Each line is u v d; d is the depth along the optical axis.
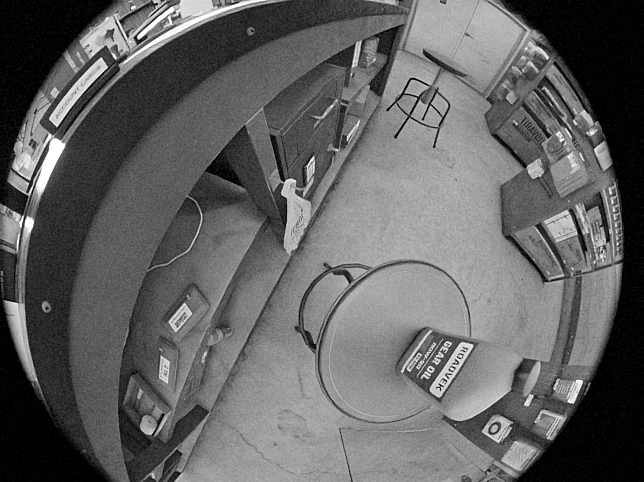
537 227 0.734
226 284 0.494
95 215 0.074
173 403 0.382
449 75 1.802
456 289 0.299
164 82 0.071
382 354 0.272
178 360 0.429
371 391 0.255
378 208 1.098
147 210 0.126
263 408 0.805
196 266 0.505
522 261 1.011
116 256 0.105
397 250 1.035
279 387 0.846
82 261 0.069
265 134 0.245
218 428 0.739
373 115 1.315
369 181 1.144
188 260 0.509
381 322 0.287
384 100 1.387
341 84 0.512
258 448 0.709
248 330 0.839
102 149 0.057
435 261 1.019
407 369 0.228
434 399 0.140
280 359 0.889
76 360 0.050
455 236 1.060
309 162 0.647
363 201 1.108
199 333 0.456
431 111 1.393
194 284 0.491
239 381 0.847
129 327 0.442
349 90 0.708
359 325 0.287
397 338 0.278
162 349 0.421
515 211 0.941
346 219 1.078
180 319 0.449
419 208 1.103
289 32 0.127
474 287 0.973
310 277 0.999
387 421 0.237
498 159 1.295
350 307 0.295
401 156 1.206
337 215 1.084
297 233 0.631
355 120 1.032
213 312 0.473
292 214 0.459
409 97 1.435
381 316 0.289
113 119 0.053
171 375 0.401
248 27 0.087
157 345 0.429
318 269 1.009
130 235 0.115
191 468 0.549
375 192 1.124
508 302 0.930
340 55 0.554
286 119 0.378
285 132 0.396
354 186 1.132
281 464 0.667
